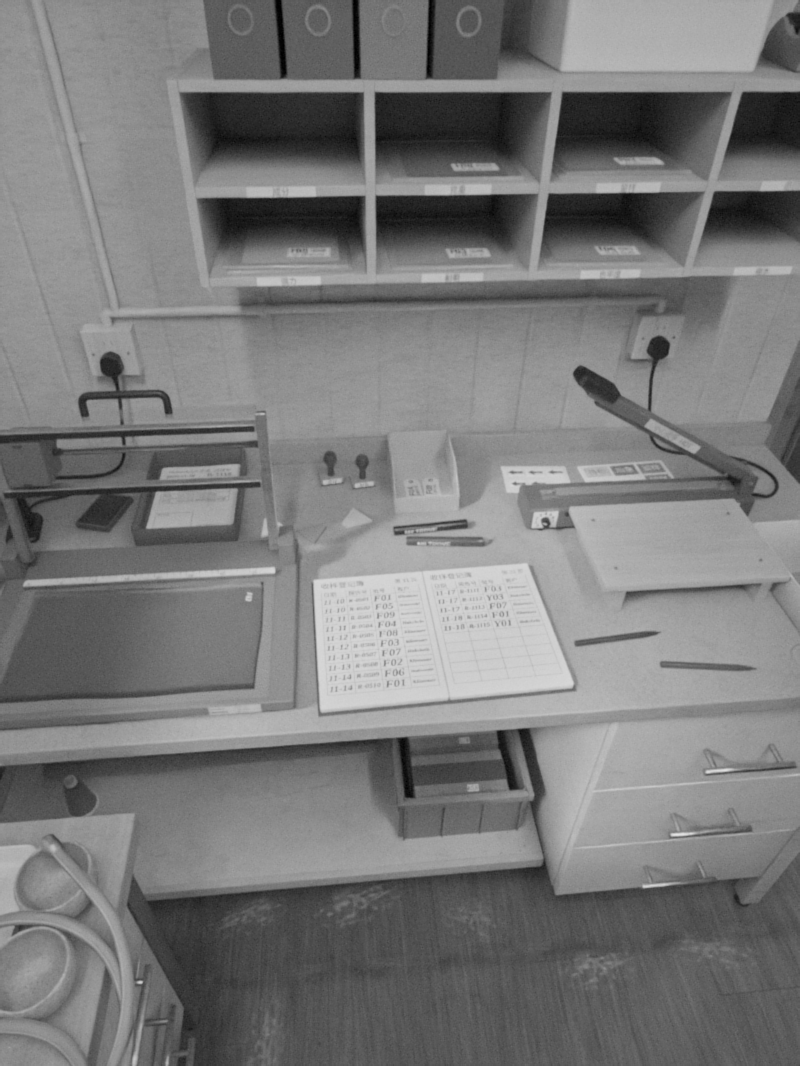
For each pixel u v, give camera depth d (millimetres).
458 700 998
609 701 1003
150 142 1077
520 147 983
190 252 1186
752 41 865
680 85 845
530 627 1092
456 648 1058
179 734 953
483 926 1569
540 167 897
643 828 1306
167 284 1217
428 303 1267
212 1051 1389
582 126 1112
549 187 906
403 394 1397
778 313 1359
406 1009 1447
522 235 995
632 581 1100
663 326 1317
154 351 1293
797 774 1231
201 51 978
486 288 1274
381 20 777
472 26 788
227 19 764
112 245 1168
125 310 1226
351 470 1422
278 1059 1380
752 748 1157
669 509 1239
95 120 1052
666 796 1235
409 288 1261
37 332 1250
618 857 1376
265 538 1261
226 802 1605
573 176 930
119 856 928
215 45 778
